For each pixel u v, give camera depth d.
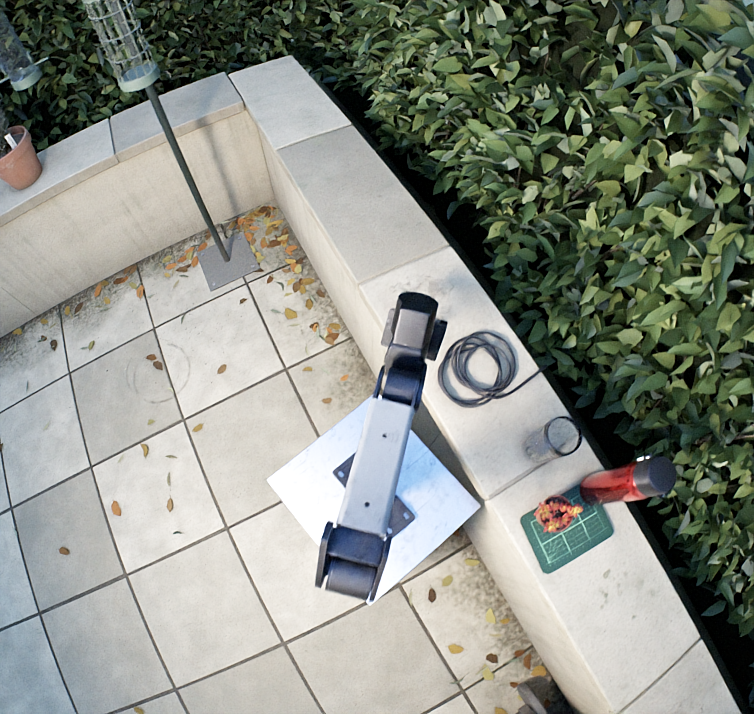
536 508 0.779
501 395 0.864
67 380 1.401
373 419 0.531
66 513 1.210
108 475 1.276
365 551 0.454
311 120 1.200
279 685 1.056
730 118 0.532
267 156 1.475
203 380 1.430
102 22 1.031
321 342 1.506
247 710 1.015
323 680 1.071
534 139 0.802
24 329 1.477
